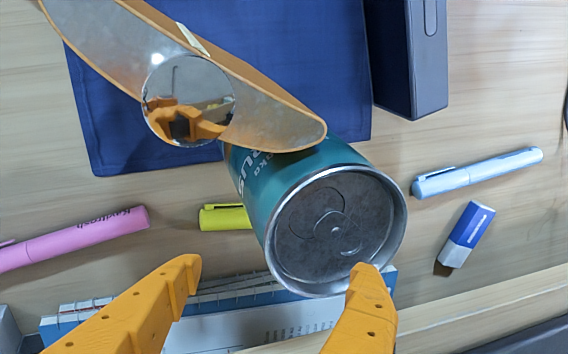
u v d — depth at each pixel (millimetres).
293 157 140
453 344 240
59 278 262
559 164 351
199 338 276
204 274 293
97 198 246
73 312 250
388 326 87
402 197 138
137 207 249
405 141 292
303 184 125
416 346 229
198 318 267
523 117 315
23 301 261
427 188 299
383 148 290
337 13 237
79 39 100
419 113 231
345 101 264
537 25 281
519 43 283
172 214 265
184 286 112
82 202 244
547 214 376
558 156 346
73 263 260
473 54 277
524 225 373
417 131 291
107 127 228
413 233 335
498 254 380
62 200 240
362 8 236
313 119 129
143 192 253
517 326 253
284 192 132
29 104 212
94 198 245
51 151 226
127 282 278
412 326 225
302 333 303
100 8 98
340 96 261
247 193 156
